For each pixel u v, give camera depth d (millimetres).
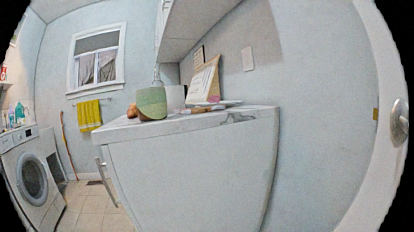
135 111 428
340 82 208
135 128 265
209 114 349
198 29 814
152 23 1448
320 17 191
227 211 410
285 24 325
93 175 1329
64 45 905
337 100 228
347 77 182
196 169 336
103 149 238
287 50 358
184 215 339
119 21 1243
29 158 284
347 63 169
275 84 446
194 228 362
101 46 1229
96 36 1156
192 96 985
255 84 547
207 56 924
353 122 181
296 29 294
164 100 322
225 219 415
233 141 373
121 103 1455
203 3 510
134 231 687
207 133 336
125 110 1487
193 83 1054
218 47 767
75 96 1145
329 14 155
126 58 1399
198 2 499
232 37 622
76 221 527
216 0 485
